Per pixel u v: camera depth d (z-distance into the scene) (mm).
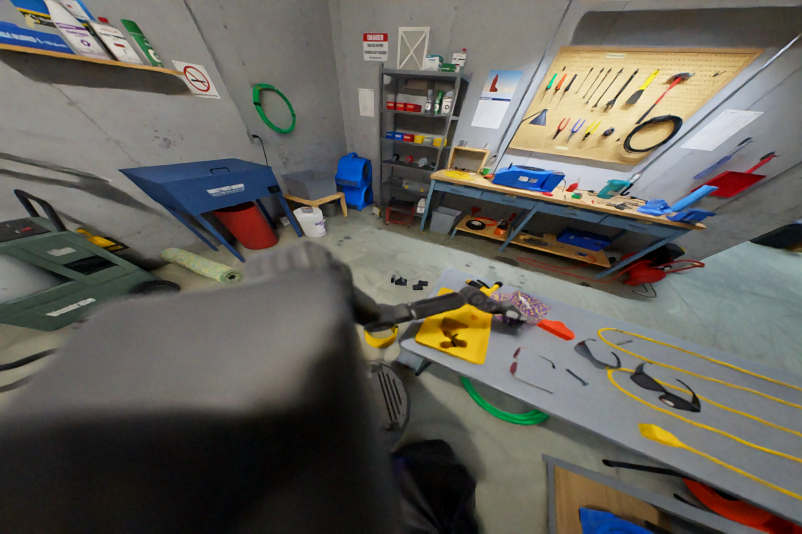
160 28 1173
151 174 1250
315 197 2270
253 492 70
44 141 1059
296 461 78
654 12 1240
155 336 113
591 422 534
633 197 1927
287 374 103
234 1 1350
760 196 1638
